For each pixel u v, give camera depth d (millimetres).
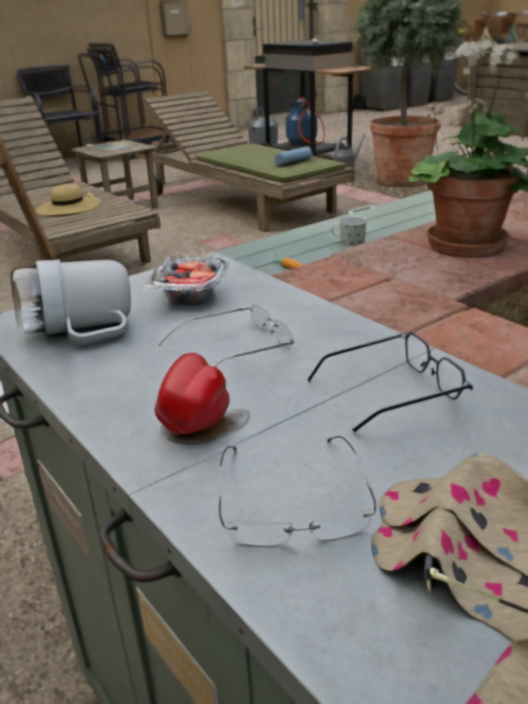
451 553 507
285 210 4643
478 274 1416
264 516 598
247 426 725
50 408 776
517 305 1497
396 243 1613
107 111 6612
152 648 849
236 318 974
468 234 1496
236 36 7308
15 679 1461
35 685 1446
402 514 582
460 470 569
